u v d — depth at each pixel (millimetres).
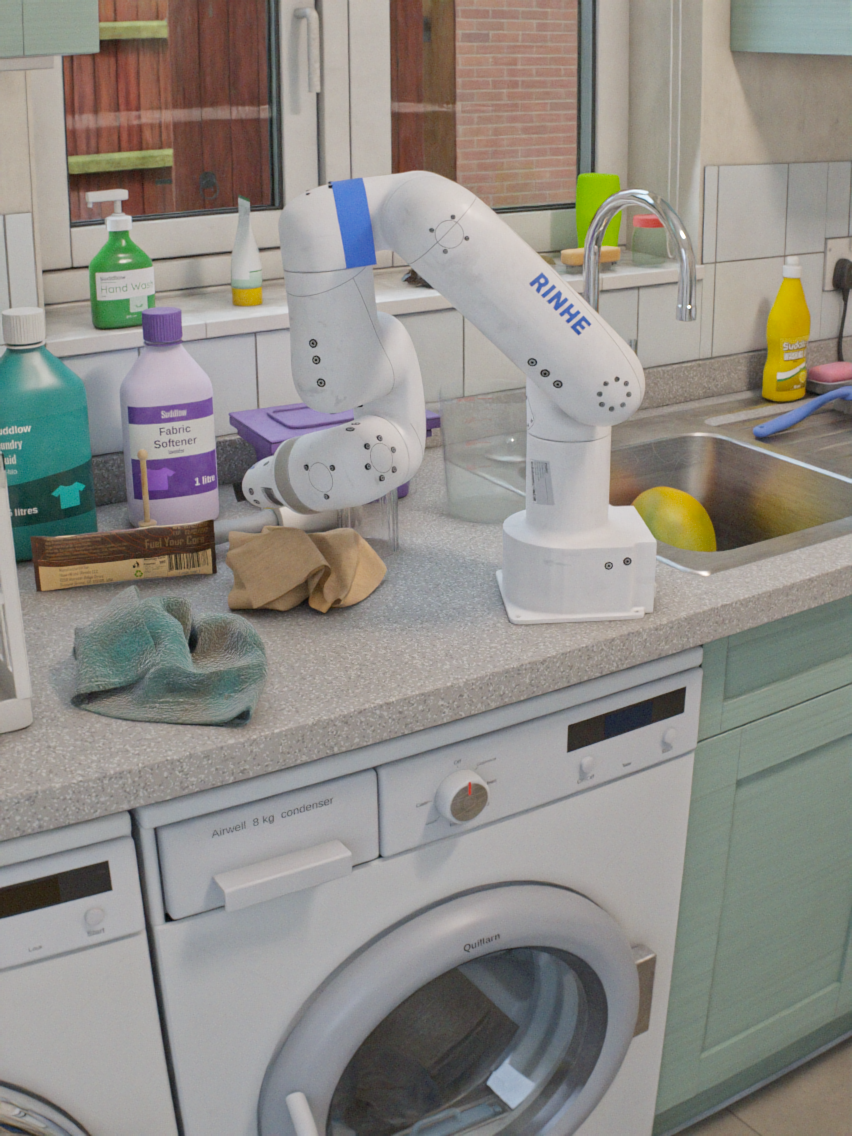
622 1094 1484
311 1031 1169
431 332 1801
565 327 1112
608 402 1141
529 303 1100
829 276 2170
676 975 1487
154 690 1096
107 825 1039
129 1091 1114
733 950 1546
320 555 1283
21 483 1396
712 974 1537
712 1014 1562
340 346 1181
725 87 1974
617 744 1311
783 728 1468
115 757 1021
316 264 1161
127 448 1496
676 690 1336
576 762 1288
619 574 1262
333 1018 1168
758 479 1810
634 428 1904
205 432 1511
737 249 2053
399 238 1099
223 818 1093
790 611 1361
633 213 2132
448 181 1114
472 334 1836
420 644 1226
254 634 1164
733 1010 1584
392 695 1128
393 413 1266
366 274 1184
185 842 1078
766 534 1805
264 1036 1177
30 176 1481
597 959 1321
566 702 1263
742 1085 1751
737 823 1481
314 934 1177
